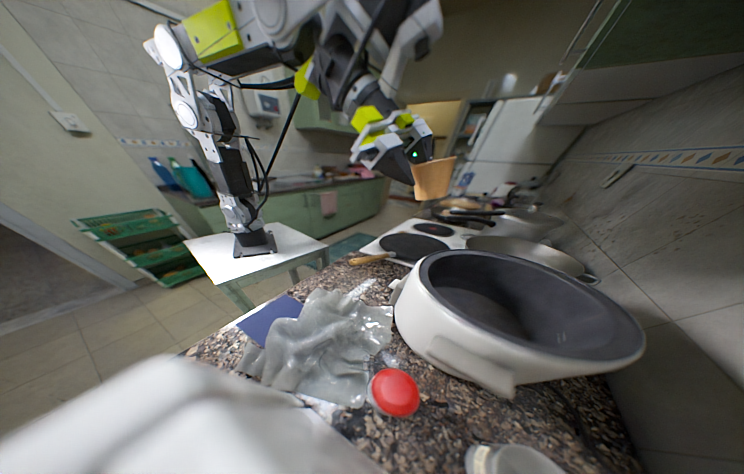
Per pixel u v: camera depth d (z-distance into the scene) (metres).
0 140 0.837
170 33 0.227
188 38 0.229
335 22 0.184
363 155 0.211
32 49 0.794
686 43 0.375
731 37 0.352
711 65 0.415
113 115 1.022
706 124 0.396
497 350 0.169
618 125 0.794
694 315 0.239
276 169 1.923
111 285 1.530
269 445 0.056
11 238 2.200
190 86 0.266
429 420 0.231
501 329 0.299
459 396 0.255
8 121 0.830
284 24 0.187
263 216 1.521
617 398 0.259
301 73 0.226
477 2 1.920
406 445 0.210
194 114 0.295
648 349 0.260
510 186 1.371
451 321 0.190
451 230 0.795
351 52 0.201
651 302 0.291
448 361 0.182
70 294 1.424
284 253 0.545
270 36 0.197
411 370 0.284
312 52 0.225
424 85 2.605
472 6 1.974
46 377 0.919
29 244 2.087
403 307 0.284
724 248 0.252
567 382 0.276
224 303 1.394
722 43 0.359
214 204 1.193
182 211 1.365
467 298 0.362
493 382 0.165
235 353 0.298
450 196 1.515
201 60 0.240
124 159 1.135
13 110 0.826
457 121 2.667
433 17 0.158
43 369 0.950
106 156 1.079
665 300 0.276
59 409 0.811
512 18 1.930
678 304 0.260
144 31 0.966
